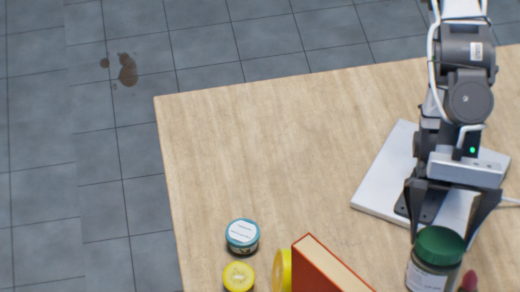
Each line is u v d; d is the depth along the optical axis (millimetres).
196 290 1744
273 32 3405
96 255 2859
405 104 1998
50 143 3130
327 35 3387
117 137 3135
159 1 3524
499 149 1917
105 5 3523
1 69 3343
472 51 1411
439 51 1426
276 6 3486
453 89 1344
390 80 2041
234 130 1971
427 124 1720
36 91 3273
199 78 3282
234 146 1945
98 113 3201
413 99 2006
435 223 1794
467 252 1772
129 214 2946
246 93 2032
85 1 3540
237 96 2027
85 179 3034
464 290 1688
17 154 3106
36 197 2998
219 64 3319
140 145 3111
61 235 2907
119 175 3040
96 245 2881
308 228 1818
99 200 2983
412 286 1458
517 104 1988
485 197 1376
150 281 2798
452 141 1403
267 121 1983
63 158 3089
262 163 1917
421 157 1744
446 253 1418
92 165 3068
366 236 1802
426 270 1433
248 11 3475
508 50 2084
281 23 3431
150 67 3322
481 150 1896
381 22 3418
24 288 2796
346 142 1942
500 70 2048
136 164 3064
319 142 1944
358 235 1804
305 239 1551
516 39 3347
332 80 2046
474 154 1407
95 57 3361
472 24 1445
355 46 3350
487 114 1338
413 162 1884
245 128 1973
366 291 1488
